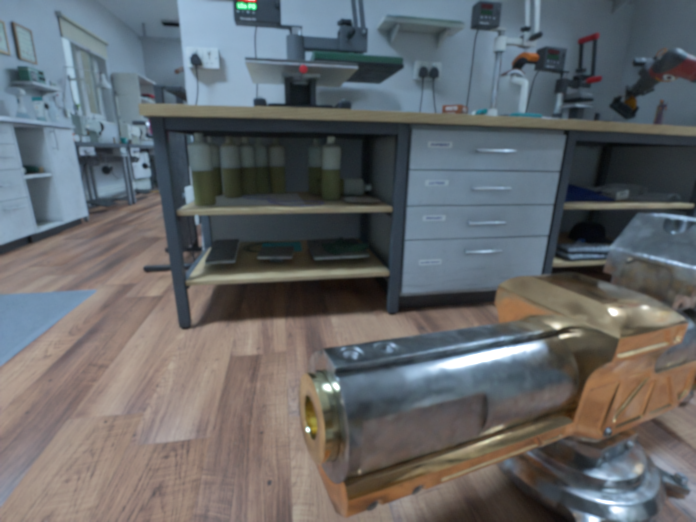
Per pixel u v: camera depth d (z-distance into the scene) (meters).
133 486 0.722
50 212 2.888
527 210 1.495
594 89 2.071
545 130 1.424
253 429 0.884
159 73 6.484
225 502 0.694
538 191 1.478
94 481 0.729
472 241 1.490
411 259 1.461
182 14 1.592
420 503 0.699
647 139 1.510
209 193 1.343
